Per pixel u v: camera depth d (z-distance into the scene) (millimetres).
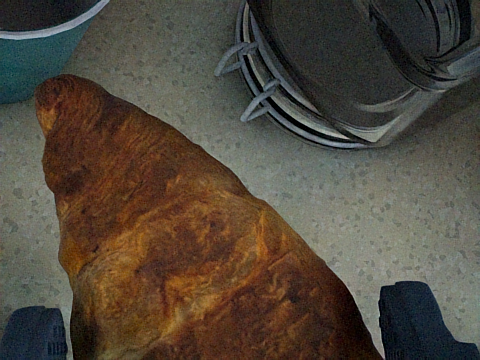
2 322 379
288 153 426
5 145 398
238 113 426
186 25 431
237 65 419
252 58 412
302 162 426
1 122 400
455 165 443
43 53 346
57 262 390
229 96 427
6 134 400
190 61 427
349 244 421
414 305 232
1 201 392
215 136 420
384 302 242
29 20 411
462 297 427
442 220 435
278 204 419
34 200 395
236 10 439
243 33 417
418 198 435
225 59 400
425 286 243
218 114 423
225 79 429
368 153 435
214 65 429
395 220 429
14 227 390
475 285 430
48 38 331
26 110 404
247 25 416
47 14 413
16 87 381
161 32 428
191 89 424
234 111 426
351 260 419
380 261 422
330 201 425
